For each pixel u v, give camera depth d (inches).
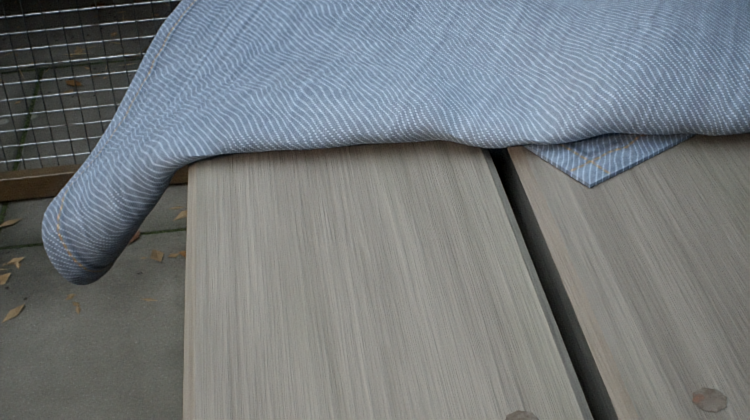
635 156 11.99
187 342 9.96
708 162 11.97
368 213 11.36
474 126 12.00
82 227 12.87
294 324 10.00
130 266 59.23
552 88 12.44
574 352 10.40
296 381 9.40
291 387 9.34
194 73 13.73
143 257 59.78
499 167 13.12
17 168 67.73
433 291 10.32
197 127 12.22
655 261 10.59
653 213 11.23
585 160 11.95
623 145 12.18
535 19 13.58
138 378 52.21
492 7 13.87
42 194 64.34
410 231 11.09
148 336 54.62
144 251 60.28
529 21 13.56
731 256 10.63
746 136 12.39
